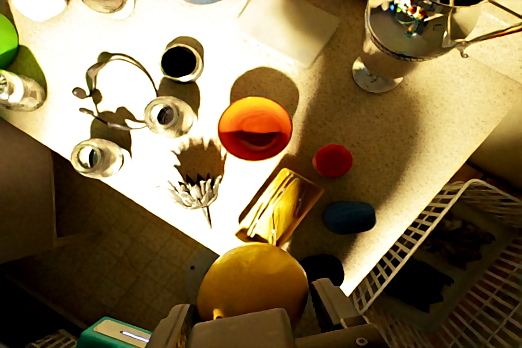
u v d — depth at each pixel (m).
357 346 0.093
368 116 0.477
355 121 0.479
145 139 0.511
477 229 0.886
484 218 0.946
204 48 0.498
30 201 1.090
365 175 0.480
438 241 0.912
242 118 0.466
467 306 0.962
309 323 1.413
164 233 1.464
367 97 0.476
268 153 0.457
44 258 1.525
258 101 0.437
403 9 0.276
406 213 0.476
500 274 0.950
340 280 0.439
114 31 0.511
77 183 1.498
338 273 0.442
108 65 0.513
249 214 0.471
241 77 0.494
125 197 1.477
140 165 0.514
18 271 1.540
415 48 0.294
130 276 1.487
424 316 0.971
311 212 0.490
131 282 1.487
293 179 0.487
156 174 0.511
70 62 0.519
